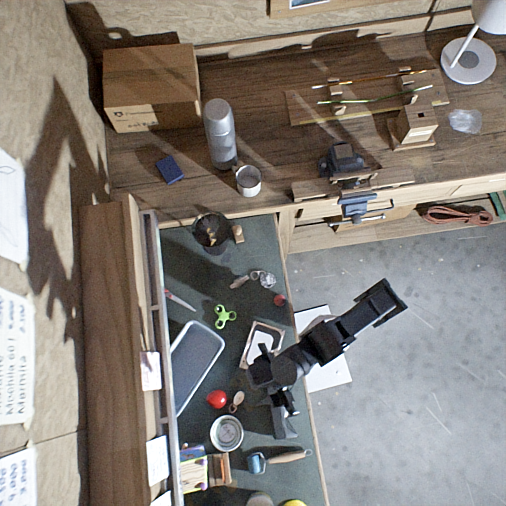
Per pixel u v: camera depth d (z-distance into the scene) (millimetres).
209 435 1337
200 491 1297
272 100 1609
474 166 1529
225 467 1288
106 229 1162
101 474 1003
